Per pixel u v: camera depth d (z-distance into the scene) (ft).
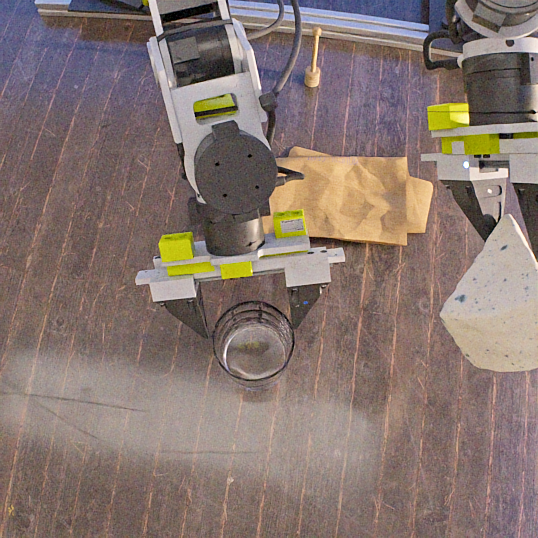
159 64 1.479
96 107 2.650
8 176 2.523
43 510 2.040
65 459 2.110
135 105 2.654
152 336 2.283
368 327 2.306
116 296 2.337
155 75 1.584
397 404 2.202
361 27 2.707
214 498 2.075
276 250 1.810
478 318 1.309
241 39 1.523
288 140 2.594
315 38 2.414
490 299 1.314
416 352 2.272
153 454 2.126
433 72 2.743
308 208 2.432
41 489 2.068
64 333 2.280
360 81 2.713
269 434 2.159
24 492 2.061
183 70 1.561
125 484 2.085
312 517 2.055
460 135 1.465
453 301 1.391
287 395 2.211
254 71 1.505
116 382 2.218
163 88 1.474
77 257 2.392
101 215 2.459
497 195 1.502
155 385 2.217
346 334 2.295
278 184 1.818
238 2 2.755
